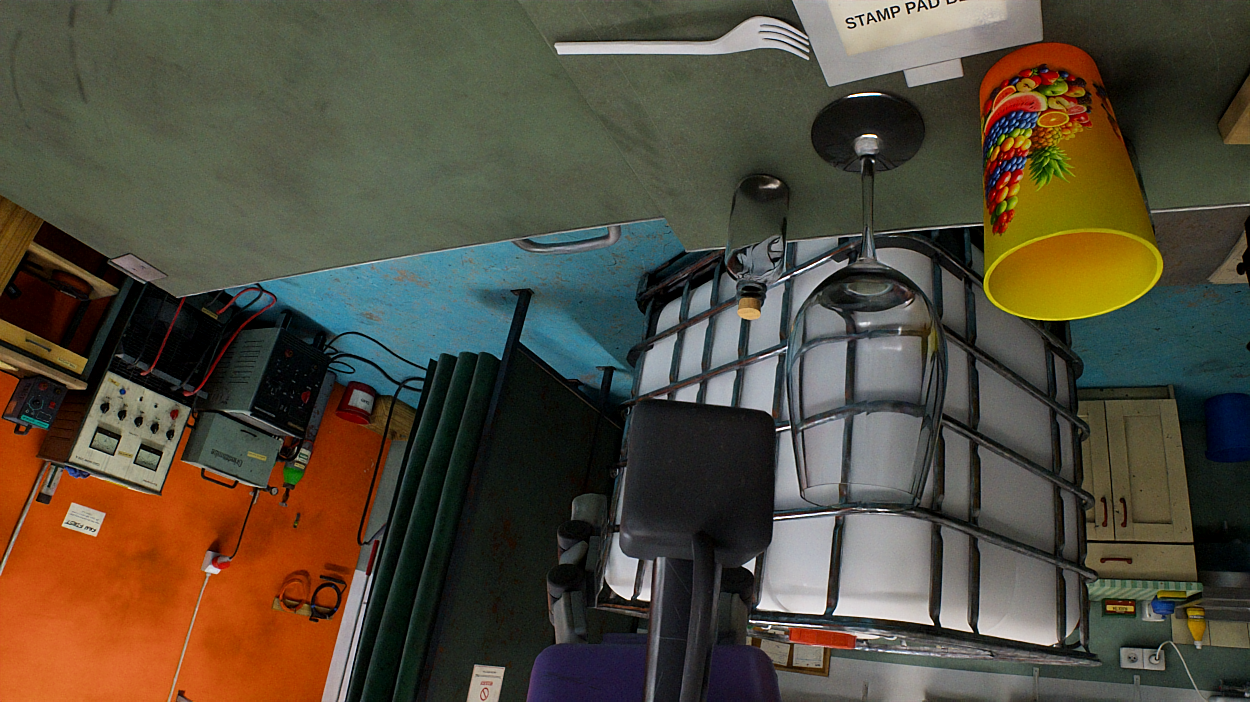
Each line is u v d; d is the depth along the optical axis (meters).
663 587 0.113
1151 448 2.403
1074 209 0.257
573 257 2.450
